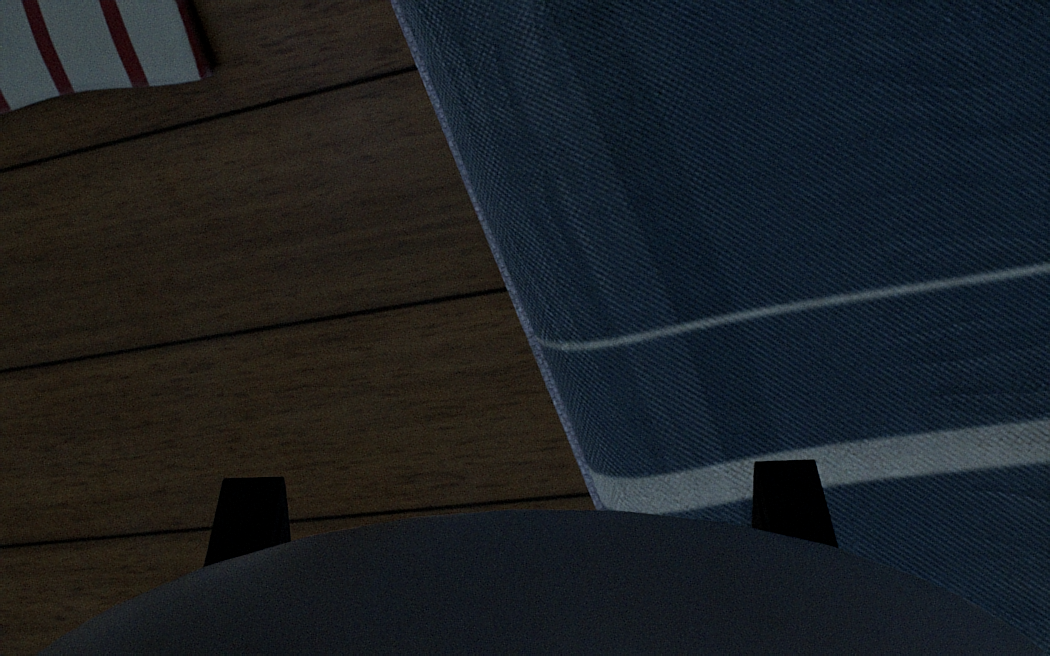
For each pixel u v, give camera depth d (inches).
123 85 40.11
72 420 46.39
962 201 12.72
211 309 42.60
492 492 41.41
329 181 39.43
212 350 43.17
